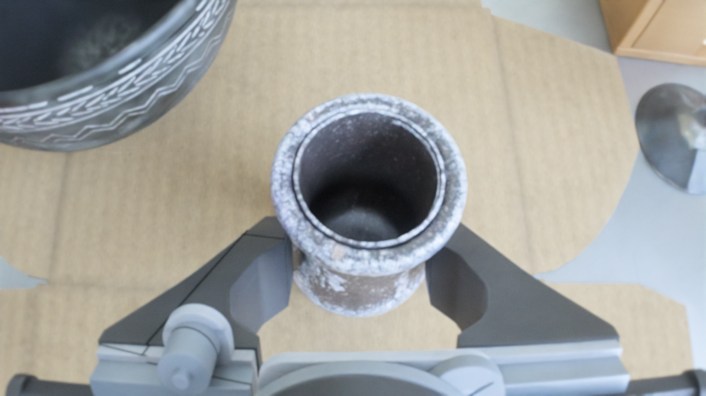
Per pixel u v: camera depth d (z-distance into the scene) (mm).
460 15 308
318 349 239
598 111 290
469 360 114
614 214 270
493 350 138
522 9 315
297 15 303
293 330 242
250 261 181
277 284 195
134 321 149
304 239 163
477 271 173
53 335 234
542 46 303
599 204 270
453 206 169
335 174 212
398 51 297
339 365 110
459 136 280
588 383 129
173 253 252
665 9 266
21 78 257
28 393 130
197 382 124
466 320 182
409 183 202
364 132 189
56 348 232
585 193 272
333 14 305
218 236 256
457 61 297
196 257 252
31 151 267
